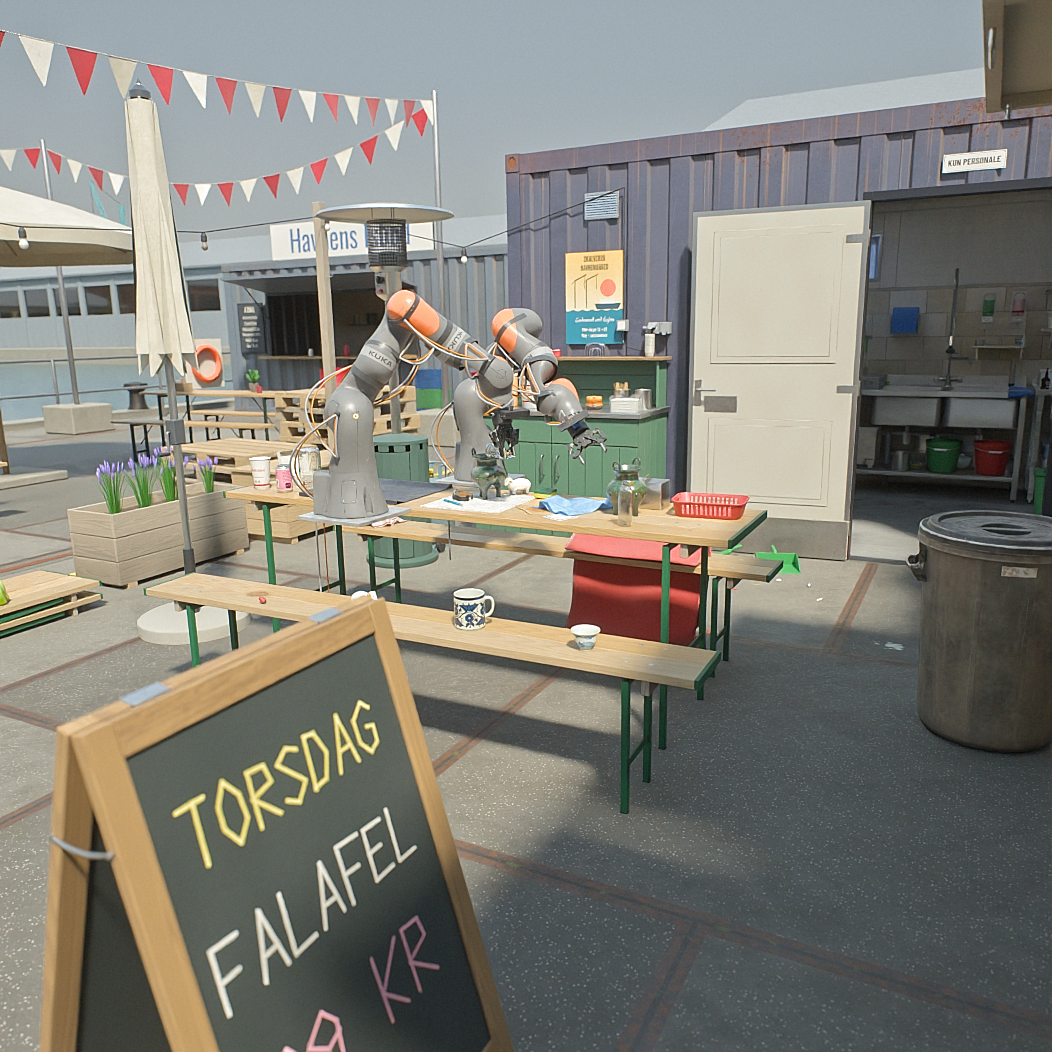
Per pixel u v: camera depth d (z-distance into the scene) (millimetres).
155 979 1064
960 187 4690
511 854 2421
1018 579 2753
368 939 1374
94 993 1283
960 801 2646
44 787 2828
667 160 5406
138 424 9930
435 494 3579
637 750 2671
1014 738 2888
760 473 5404
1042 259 7080
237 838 1200
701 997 1893
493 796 2723
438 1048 1463
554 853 2422
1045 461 6873
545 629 2836
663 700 2963
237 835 1202
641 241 5568
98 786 1040
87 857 1153
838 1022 1819
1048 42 2060
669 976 1956
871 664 3719
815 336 5113
